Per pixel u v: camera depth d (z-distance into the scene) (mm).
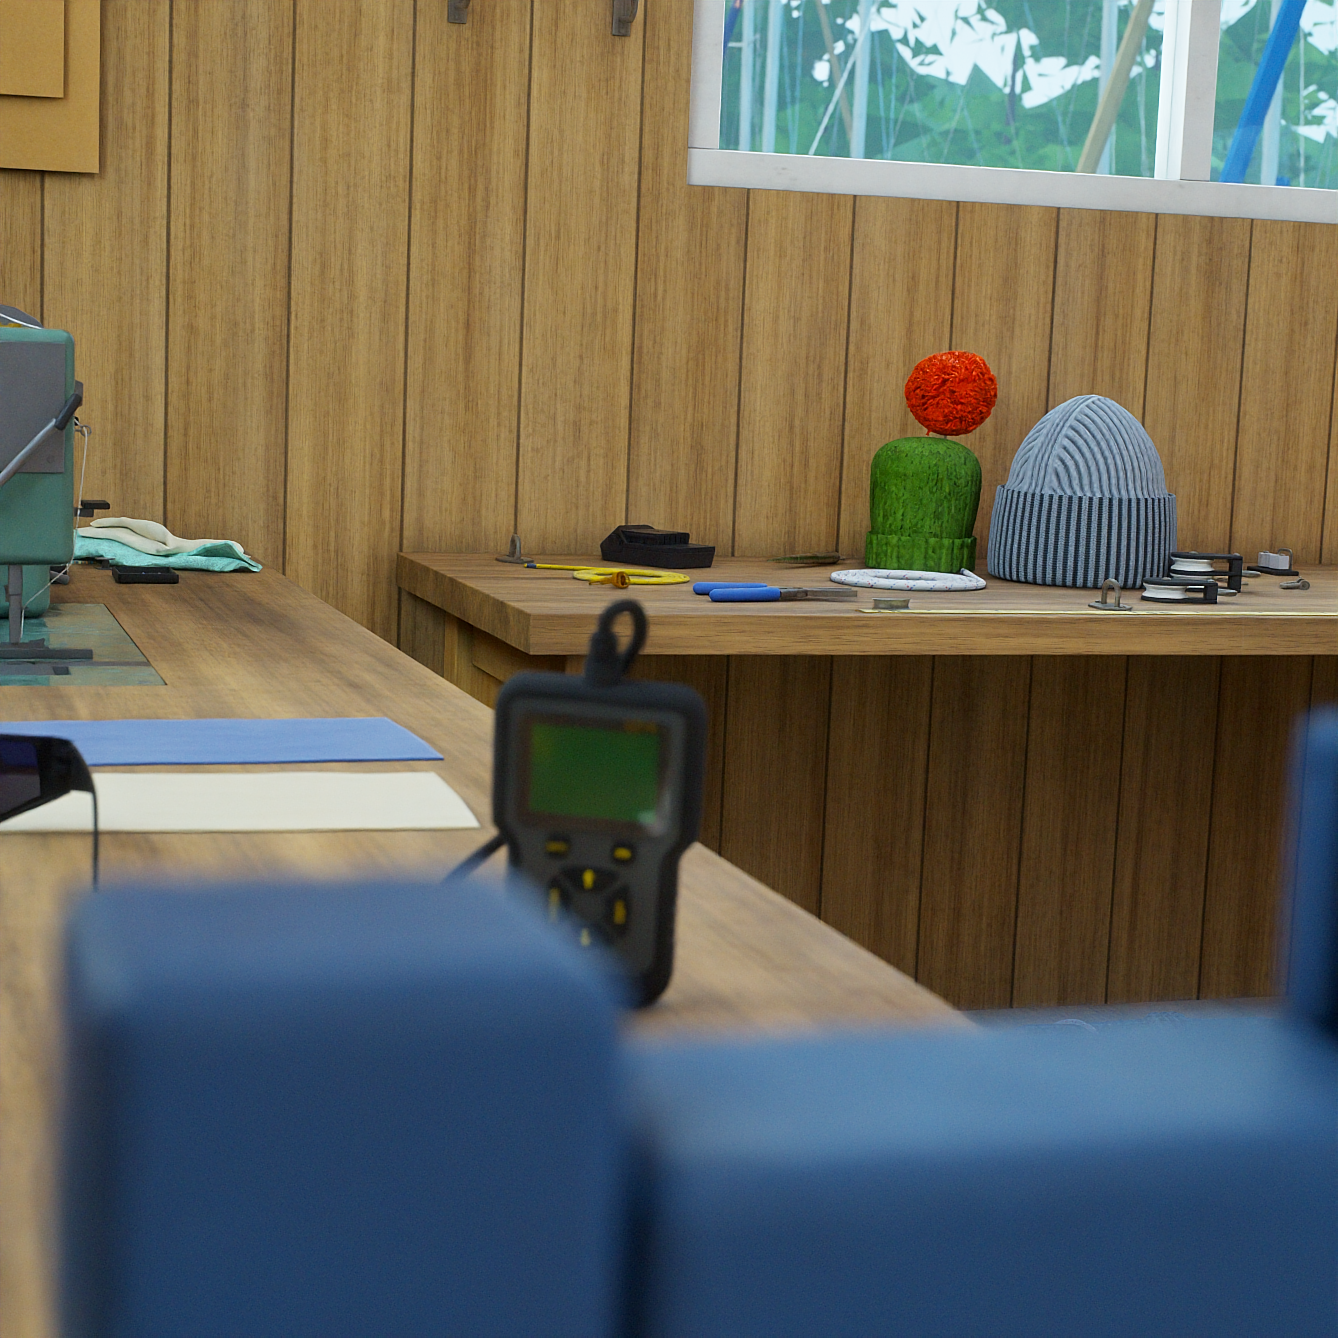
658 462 3045
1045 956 3302
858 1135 242
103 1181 214
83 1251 217
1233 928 3383
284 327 2886
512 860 952
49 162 2766
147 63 2799
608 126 2968
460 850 1246
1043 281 3165
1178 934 3358
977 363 2973
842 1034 278
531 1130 223
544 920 242
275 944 227
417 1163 220
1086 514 2815
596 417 3014
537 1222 224
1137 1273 244
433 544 2975
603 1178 226
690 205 3012
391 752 1524
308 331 2895
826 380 3096
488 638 2797
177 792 1364
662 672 3085
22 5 2723
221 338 2867
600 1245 227
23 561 1830
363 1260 220
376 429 2935
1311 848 295
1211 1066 271
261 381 2887
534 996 223
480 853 1030
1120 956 3336
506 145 2934
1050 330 3177
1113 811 3302
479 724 1654
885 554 2956
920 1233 236
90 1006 215
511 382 2976
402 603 2974
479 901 247
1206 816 3346
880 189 3092
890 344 3115
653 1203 230
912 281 3112
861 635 2443
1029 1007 3306
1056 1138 245
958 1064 268
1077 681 3259
